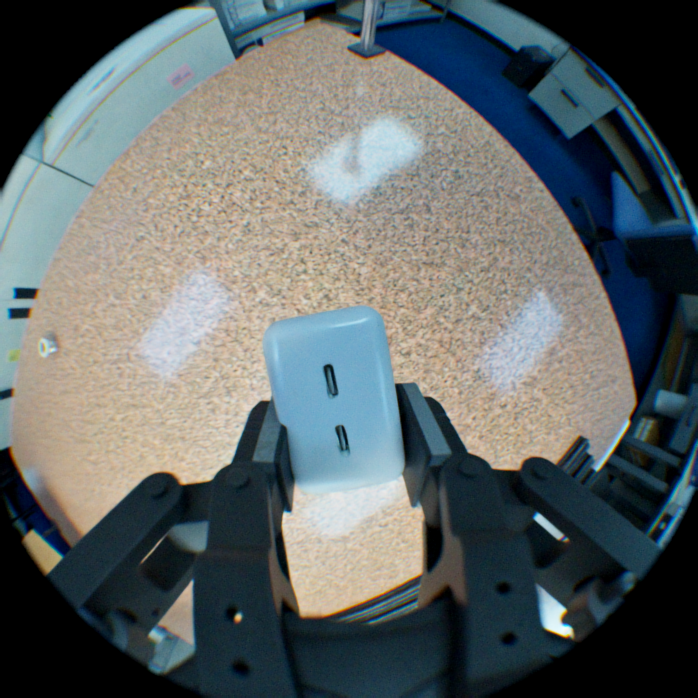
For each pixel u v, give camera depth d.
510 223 0.368
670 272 0.467
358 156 0.352
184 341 0.374
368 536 0.418
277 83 0.328
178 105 0.321
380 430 0.069
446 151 0.353
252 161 0.348
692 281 0.351
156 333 0.371
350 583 0.433
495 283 0.378
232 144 0.342
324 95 0.335
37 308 0.351
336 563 0.424
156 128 0.326
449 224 0.367
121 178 0.335
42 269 0.464
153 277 0.362
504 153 0.353
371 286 0.374
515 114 0.998
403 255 0.371
